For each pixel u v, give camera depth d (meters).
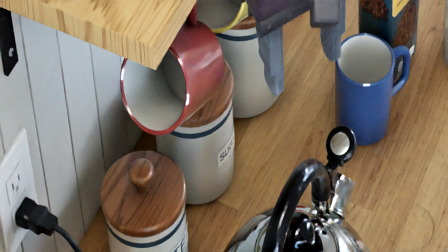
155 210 1.558
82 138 1.609
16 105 1.432
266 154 1.750
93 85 1.603
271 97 1.785
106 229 1.599
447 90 1.804
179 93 1.412
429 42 1.860
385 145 1.750
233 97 1.763
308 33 1.881
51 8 1.224
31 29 1.423
